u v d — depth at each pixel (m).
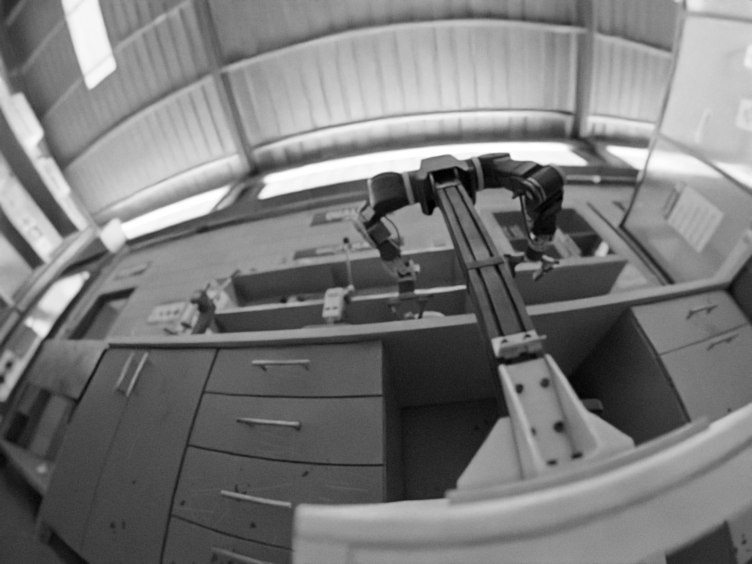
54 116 2.963
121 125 3.479
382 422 0.544
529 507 0.091
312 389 0.623
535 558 0.074
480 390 1.010
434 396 1.039
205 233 2.784
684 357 0.453
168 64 2.960
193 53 2.923
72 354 0.853
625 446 0.174
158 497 0.436
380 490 0.442
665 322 0.538
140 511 0.404
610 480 0.083
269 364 0.644
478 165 0.612
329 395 0.606
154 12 2.273
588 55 2.467
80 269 3.300
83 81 2.698
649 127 3.145
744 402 0.301
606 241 1.248
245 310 1.380
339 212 2.476
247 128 3.897
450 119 3.785
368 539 0.101
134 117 3.434
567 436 0.202
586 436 0.169
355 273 1.613
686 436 0.095
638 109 3.089
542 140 3.435
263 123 3.861
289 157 4.281
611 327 0.696
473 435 0.978
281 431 0.554
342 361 0.668
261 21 2.727
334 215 2.451
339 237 2.178
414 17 2.760
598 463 0.114
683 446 0.077
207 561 0.340
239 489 0.460
